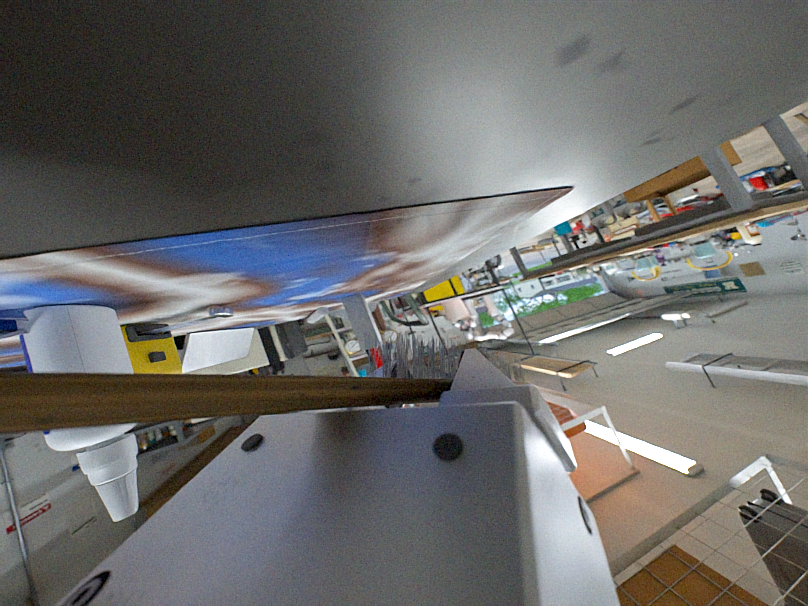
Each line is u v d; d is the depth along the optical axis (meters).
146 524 0.063
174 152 0.051
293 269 0.150
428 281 0.403
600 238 3.613
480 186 0.102
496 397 0.073
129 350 0.177
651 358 3.864
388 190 0.087
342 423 0.072
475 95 0.056
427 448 0.053
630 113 0.077
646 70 0.061
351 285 0.255
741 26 0.055
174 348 0.206
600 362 4.213
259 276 0.147
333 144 0.059
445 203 0.108
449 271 0.344
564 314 7.593
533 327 7.134
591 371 3.935
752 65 0.069
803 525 0.924
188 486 0.071
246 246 0.102
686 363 2.920
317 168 0.066
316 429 0.074
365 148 0.063
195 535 0.054
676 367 3.055
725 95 0.080
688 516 1.008
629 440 2.157
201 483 0.070
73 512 1.942
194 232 0.083
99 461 0.110
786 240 5.173
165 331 0.201
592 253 1.850
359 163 0.069
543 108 0.065
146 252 0.087
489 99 0.058
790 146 1.358
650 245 1.476
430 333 6.785
